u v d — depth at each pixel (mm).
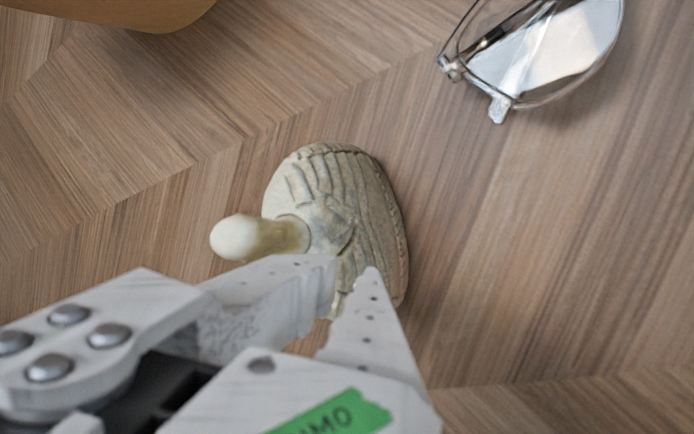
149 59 295
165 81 287
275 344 118
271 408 65
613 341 165
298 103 234
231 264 265
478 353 191
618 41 159
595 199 166
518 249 181
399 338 97
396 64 205
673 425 155
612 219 164
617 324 164
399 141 205
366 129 214
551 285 175
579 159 168
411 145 202
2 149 422
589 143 166
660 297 156
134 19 251
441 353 200
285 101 238
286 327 122
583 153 167
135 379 73
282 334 121
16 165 406
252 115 251
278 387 69
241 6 251
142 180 304
